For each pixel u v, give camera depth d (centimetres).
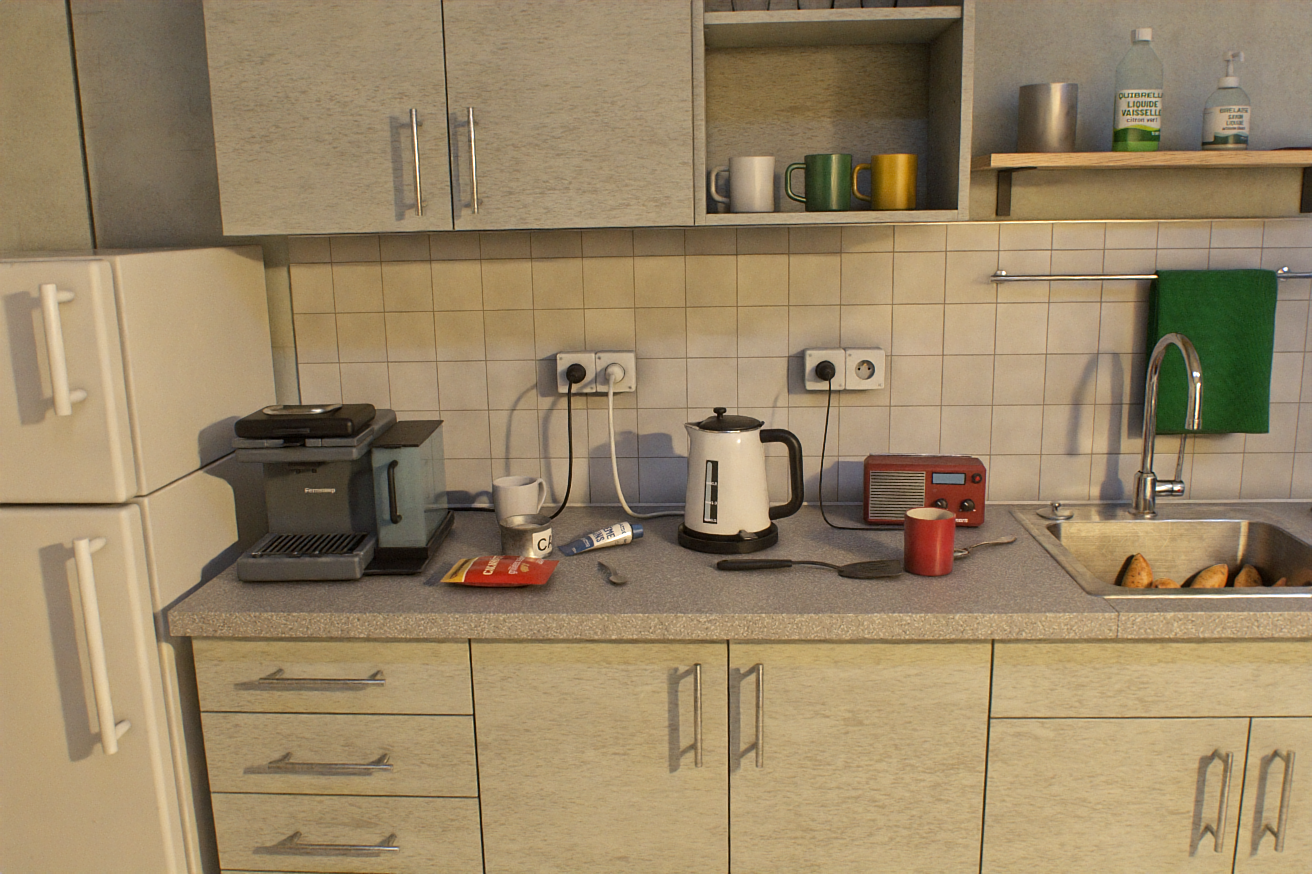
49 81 212.0
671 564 184.9
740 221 180.9
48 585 165.4
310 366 220.3
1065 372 212.1
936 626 160.2
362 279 216.0
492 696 170.8
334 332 218.5
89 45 210.1
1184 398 204.8
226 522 196.2
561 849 175.8
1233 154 184.6
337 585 177.4
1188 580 204.4
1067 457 215.5
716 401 217.1
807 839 173.0
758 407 216.9
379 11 175.1
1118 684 164.7
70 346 157.3
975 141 204.8
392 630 165.1
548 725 171.3
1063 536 204.6
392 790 175.3
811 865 173.9
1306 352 208.6
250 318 206.9
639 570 182.1
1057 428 214.5
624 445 220.0
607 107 176.3
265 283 213.9
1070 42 200.2
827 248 209.7
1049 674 165.0
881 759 169.4
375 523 191.6
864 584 173.0
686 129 176.3
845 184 185.7
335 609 166.5
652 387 217.3
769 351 214.5
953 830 171.3
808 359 209.1
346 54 176.8
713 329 214.2
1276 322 207.8
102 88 211.7
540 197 179.9
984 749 168.1
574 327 215.6
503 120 177.6
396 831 176.8
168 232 217.0
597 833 174.8
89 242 218.3
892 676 166.4
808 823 172.4
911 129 203.1
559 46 174.7
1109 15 198.8
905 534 177.7
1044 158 186.5
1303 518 203.1
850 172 186.5
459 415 220.7
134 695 168.5
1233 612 157.3
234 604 169.4
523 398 219.2
